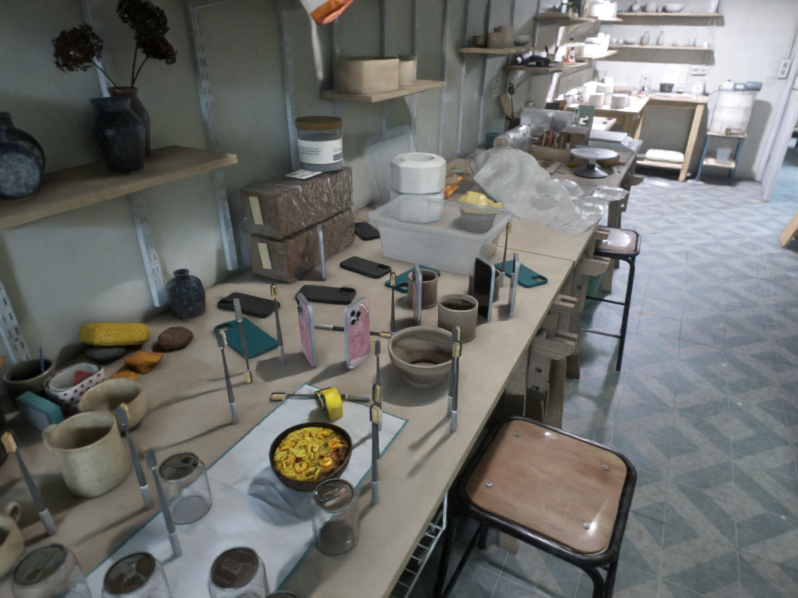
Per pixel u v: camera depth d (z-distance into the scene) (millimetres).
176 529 745
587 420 2210
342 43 1722
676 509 1808
